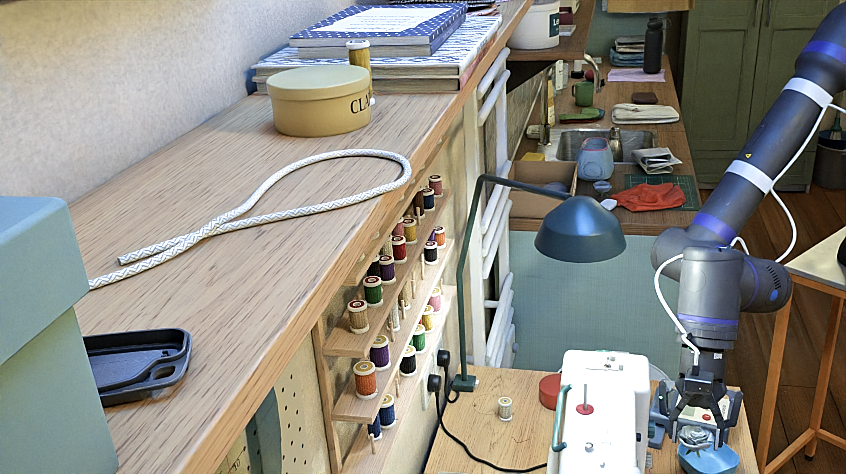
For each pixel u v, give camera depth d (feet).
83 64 1.791
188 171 1.896
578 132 10.190
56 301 0.770
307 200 1.668
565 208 4.048
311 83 2.064
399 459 4.766
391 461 4.585
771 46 14.232
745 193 4.820
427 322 4.572
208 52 2.337
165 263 1.424
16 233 0.715
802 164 15.006
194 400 1.029
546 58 7.013
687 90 14.893
